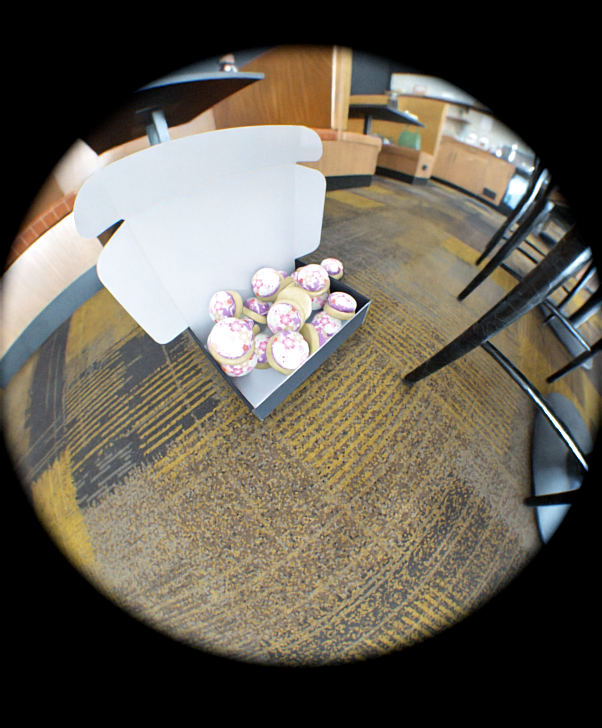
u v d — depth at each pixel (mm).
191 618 135
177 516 243
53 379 377
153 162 129
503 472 250
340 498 269
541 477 202
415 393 361
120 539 196
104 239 565
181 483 276
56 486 215
